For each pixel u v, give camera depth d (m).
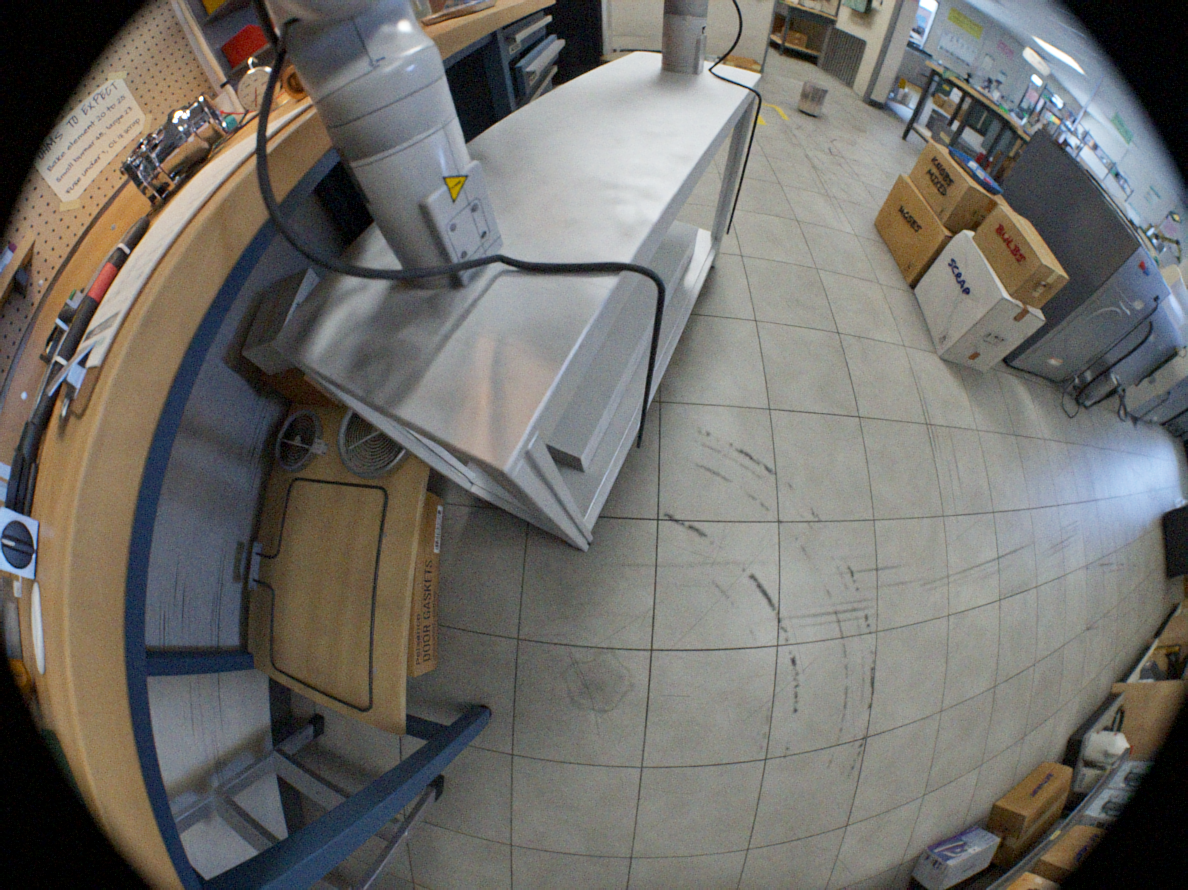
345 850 0.184
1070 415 0.991
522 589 0.882
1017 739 0.517
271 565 0.674
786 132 1.764
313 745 0.681
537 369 0.263
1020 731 0.527
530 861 0.584
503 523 0.943
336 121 0.135
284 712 0.686
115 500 0.077
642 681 0.793
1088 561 0.711
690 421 1.028
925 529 0.879
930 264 1.089
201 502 0.553
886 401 1.037
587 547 0.874
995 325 0.830
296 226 0.761
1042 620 0.684
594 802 0.668
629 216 0.324
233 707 0.504
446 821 0.627
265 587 0.652
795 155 1.627
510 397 0.256
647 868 0.571
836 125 1.925
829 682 0.753
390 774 0.363
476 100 0.635
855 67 2.316
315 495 0.739
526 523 0.942
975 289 0.843
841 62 2.471
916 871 0.378
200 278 0.124
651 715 0.759
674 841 0.608
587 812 0.656
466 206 0.245
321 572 0.673
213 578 0.562
